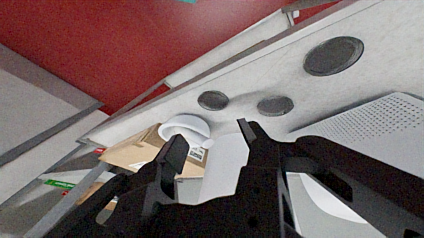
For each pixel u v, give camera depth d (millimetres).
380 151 134
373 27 127
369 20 124
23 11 850
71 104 1252
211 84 206
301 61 161
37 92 1108
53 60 1120
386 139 136
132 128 352
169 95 221
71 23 863
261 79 187
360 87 175
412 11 116
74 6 785
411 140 122
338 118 190
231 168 223
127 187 72
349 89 179
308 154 52
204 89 216
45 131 1046
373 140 143
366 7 109
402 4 113
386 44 136
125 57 996
